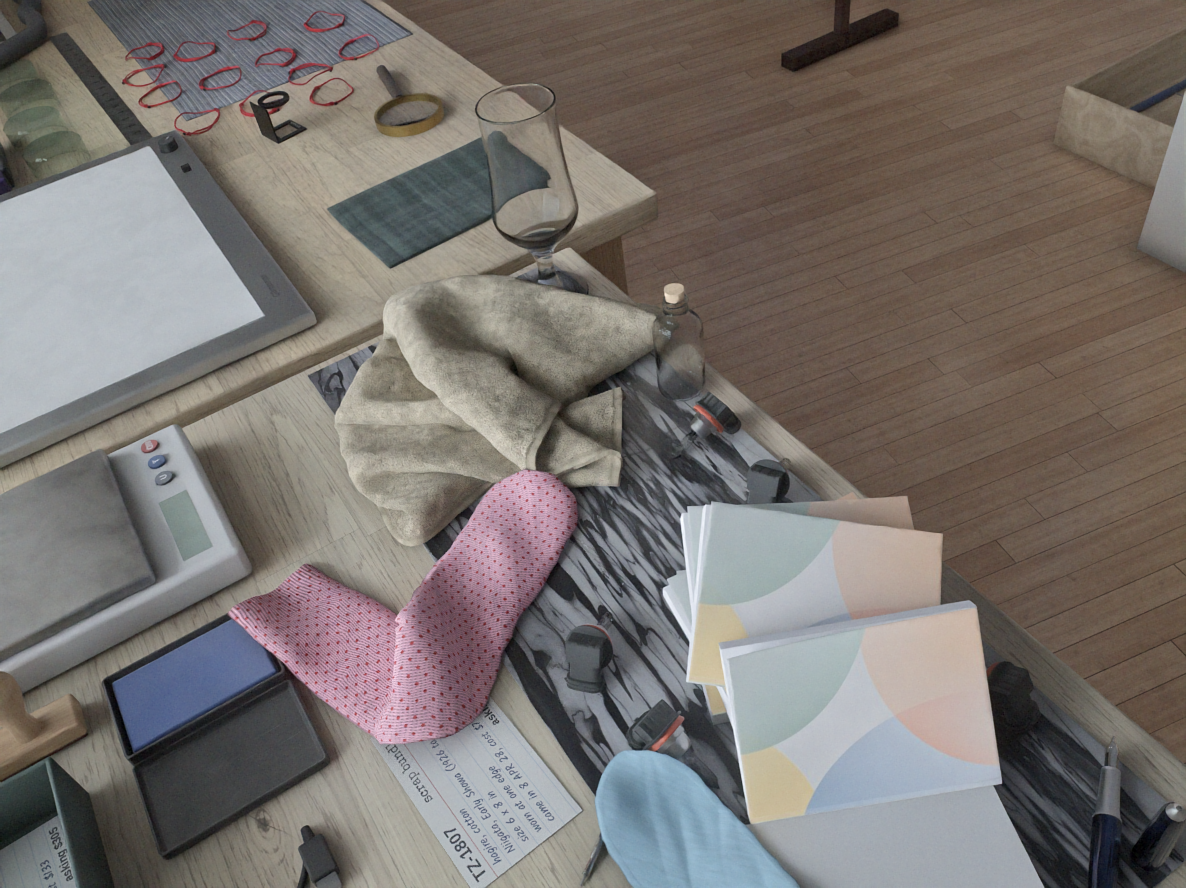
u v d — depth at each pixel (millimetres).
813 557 586
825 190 2612
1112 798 551
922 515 1848
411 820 610
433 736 625
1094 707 605
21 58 1532
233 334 945
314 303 994
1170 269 2232
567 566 725
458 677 649
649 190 1059
